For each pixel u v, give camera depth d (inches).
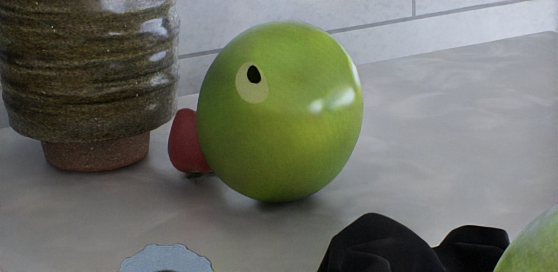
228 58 22.52
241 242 22.53
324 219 23.23
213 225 23.18
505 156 25.48
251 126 22.17
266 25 22.67
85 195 24.57
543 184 24.22
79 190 24.79
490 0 34.69
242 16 32.12
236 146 22.52
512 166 25.02
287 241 22.49
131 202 24.20
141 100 24.86
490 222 22.86
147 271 19.09
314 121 22.11
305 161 22.51
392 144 26.25
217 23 31.92
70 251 22.47
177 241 22.66
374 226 20.24
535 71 29.86
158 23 24.72
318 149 22.42
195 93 32.16
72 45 24.11
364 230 20.23
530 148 25.79
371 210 23.49
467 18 34.56
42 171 25.69
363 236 20.21
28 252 22.50
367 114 27.81
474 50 31.38
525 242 15.40
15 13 24.23
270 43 22.32
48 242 22.82
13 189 24.95
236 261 21.89
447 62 30.66
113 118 24.68
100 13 23.99
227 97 22.32
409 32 34.00
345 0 33.07
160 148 26.54
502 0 34.83
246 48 22.37
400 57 31.12
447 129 26.87
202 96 23.05
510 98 28.35
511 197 23.76
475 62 30.59
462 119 27.34
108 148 25.39
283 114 22.00
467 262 20.36
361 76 30.01
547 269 14.80
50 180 25.28
